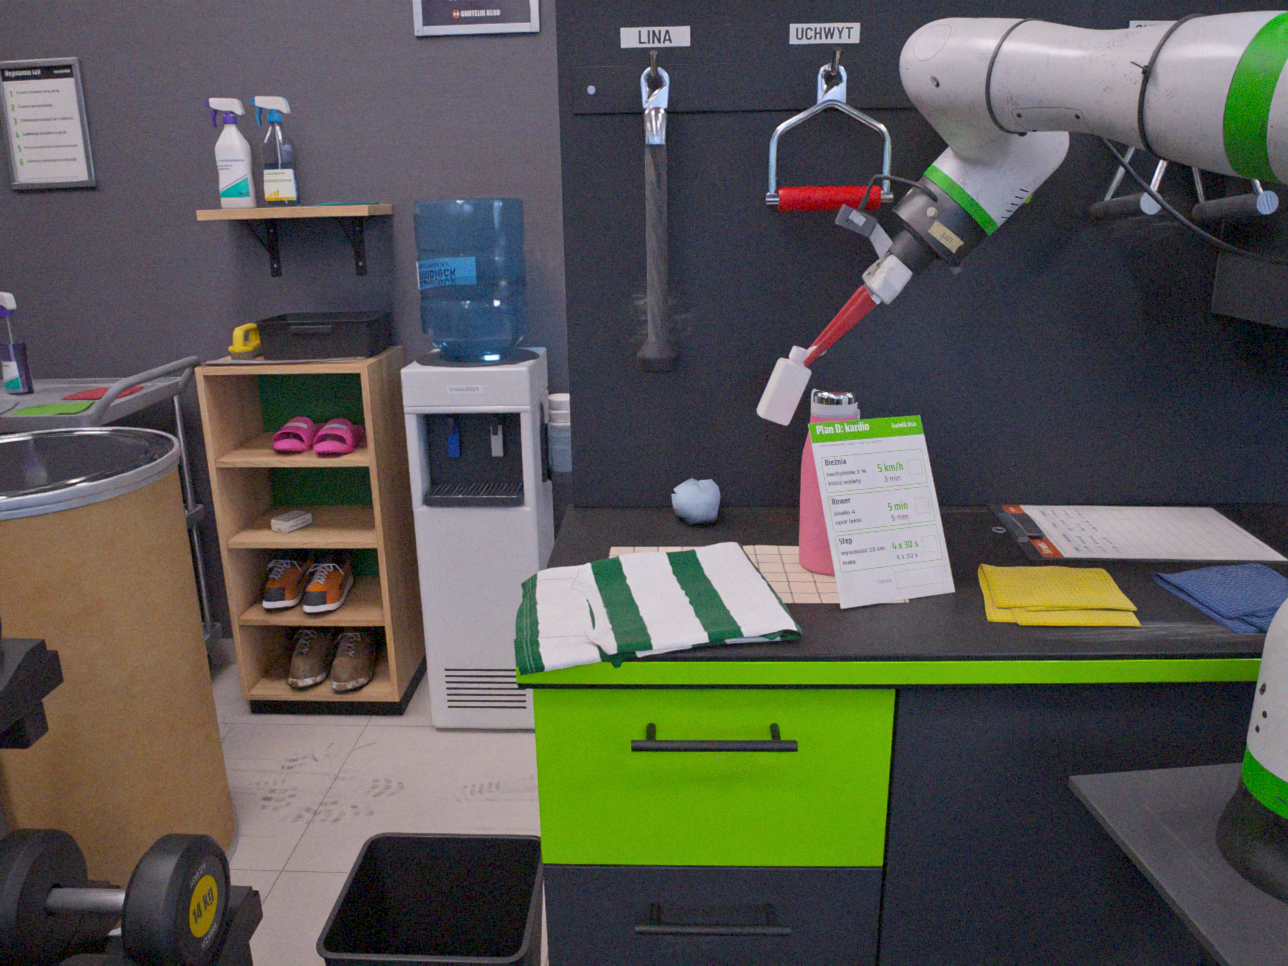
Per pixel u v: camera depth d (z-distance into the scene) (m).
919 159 1.280
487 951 1.492
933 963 1.085
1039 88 0.858
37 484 1.670
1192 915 0.729
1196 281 1.308
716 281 1.336
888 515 1.101
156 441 2.012
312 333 2.446
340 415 2.734
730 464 1.406
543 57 2.466
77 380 2.689
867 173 1.288
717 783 1.031
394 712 2.662
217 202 2.599
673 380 1.376
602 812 1.047
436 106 2.510
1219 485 1.384
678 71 1.257
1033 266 1.312
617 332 1.361
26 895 1.162
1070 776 0.914
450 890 1.471
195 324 2.694
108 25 2.484
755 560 1.209
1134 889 1.048
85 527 1.673
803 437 1.391
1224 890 0.754
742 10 1.239
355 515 2.710
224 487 2.506
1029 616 1.027
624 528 1.342
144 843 1.847
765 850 1.052
